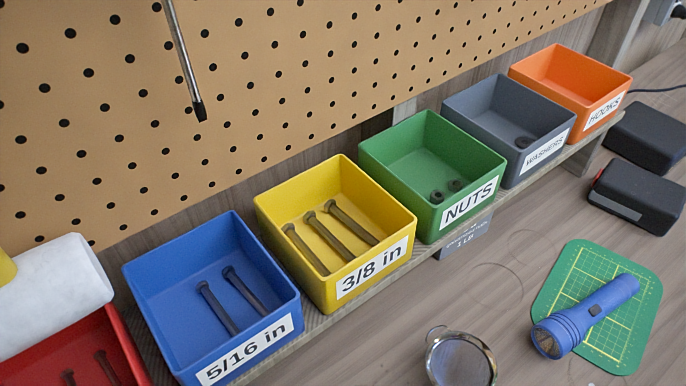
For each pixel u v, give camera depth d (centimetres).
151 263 40.5
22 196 28.2
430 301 57.9
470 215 49.5
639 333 53.9
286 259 43.6
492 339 54.2
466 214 48.5
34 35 23.6
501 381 50.6
